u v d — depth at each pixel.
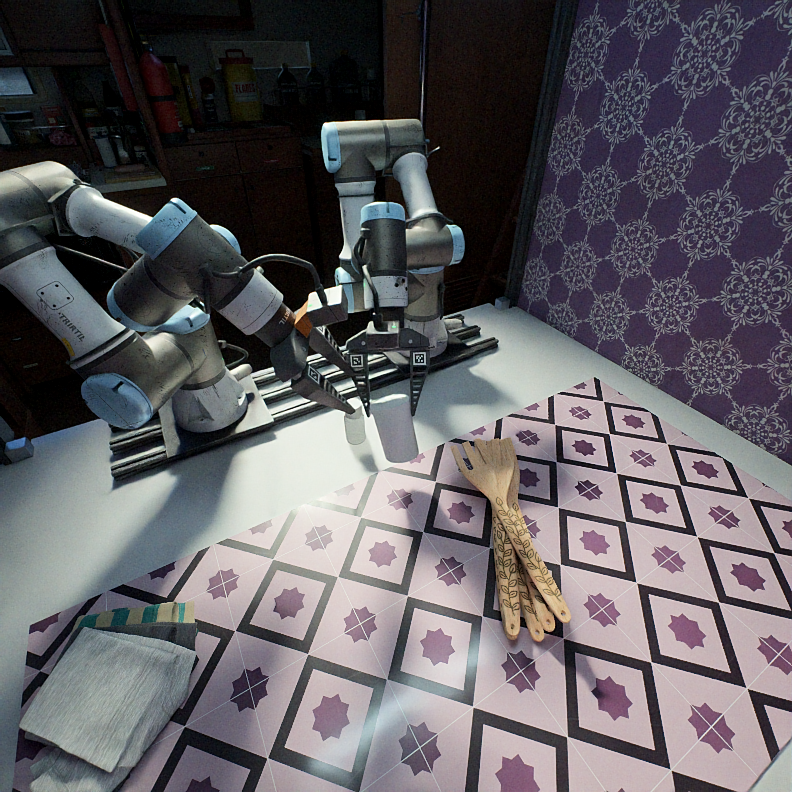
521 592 0.521
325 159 0.723
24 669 0.472
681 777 0.397
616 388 0.863
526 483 0.671
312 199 2.420
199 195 2.131
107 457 0.721
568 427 0.771
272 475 0.688
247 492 0.662
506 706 0.441
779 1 0.544
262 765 0.405
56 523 0.620
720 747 0.414
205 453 0.728
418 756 0.410
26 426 1.304
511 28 1.570
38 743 0.419
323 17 2.548
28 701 0.447
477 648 0.484
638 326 0.858
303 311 0.476
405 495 0.654
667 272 0.774
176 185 2.058
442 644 0.488
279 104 2.658
